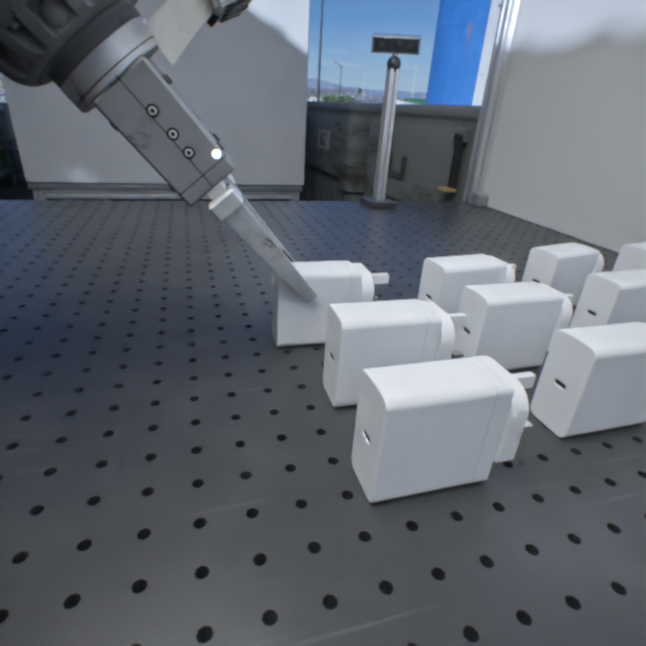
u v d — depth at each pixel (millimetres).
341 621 172
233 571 187
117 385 305
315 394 307
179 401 291
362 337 270
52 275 476
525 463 257
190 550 195
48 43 210
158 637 163
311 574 188
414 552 201
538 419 296
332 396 294
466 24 5282
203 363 334
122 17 229
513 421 218
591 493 239
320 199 2391
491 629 172
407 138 1496
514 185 908
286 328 352
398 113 1530
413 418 201
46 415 270
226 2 219
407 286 508
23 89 1559
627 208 677
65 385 299
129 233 638
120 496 219
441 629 171
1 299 415
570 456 264
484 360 240
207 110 1750
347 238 683
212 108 1752
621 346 255
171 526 205
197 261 545
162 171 260
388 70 827
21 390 291
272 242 300
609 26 683
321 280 341
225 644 162
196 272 510
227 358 348
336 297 351
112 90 235
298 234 687
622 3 661
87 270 495
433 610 178
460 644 167
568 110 768
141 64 233
